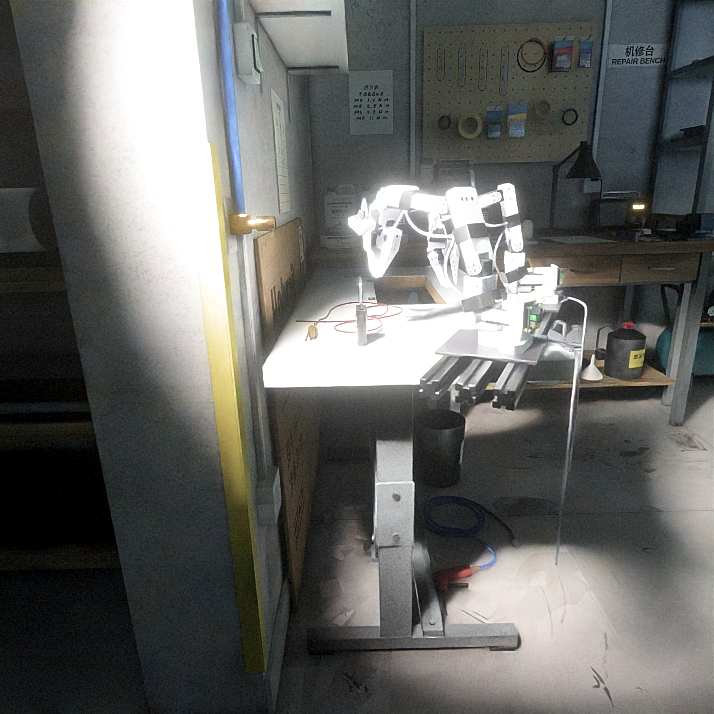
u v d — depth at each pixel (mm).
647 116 2575
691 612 1347
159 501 954
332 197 2520
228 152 885
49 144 771
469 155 2607
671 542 1610
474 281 859
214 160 790
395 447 1091
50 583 1514
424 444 1908
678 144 2428
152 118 761
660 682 1161
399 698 1142
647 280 2170
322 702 1138
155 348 866
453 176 2173
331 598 1428
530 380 927
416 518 1655
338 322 1216
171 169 782
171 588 1013
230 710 1108
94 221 804
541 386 2415
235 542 976
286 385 931
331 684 1179
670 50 2463
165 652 1060
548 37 2451
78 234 810
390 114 2568
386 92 2539
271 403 1198
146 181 787
